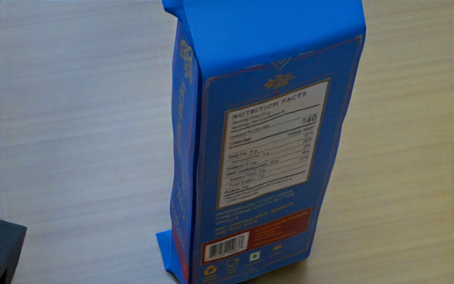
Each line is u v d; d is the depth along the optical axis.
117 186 0.316
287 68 0.215
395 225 0.323
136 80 0.331
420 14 0.356
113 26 0.338
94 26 0.337
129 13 0.341
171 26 0.341
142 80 0.332
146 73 0.333
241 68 0.210
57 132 0.321
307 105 0.233
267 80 0.216
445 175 0.332
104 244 0.308
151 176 0.319
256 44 0.210
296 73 0.219
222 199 0.255
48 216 0.310
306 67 0.219
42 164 0.316
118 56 0.334
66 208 0.311
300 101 0.230
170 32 0.340
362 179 0.328
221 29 0.209
